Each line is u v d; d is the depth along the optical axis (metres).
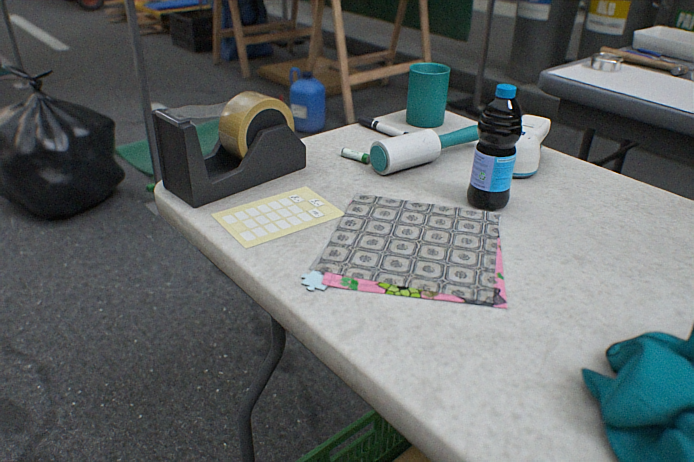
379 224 0.738
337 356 0.552
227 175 0.787
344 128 1.032
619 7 2.799
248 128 0.798
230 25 3.942
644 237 0.733
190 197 0.759
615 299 0.620
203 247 0.733
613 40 2.884
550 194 0.830
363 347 0.546
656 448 0.435
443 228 0.733
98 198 2.145
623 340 0.531
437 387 0.505
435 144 0.882
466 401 0.492
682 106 1.176
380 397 0.514
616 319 0.591
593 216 0.777
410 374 0.518
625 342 0.529
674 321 0.591
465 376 0.517
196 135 0.723
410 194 0.818
